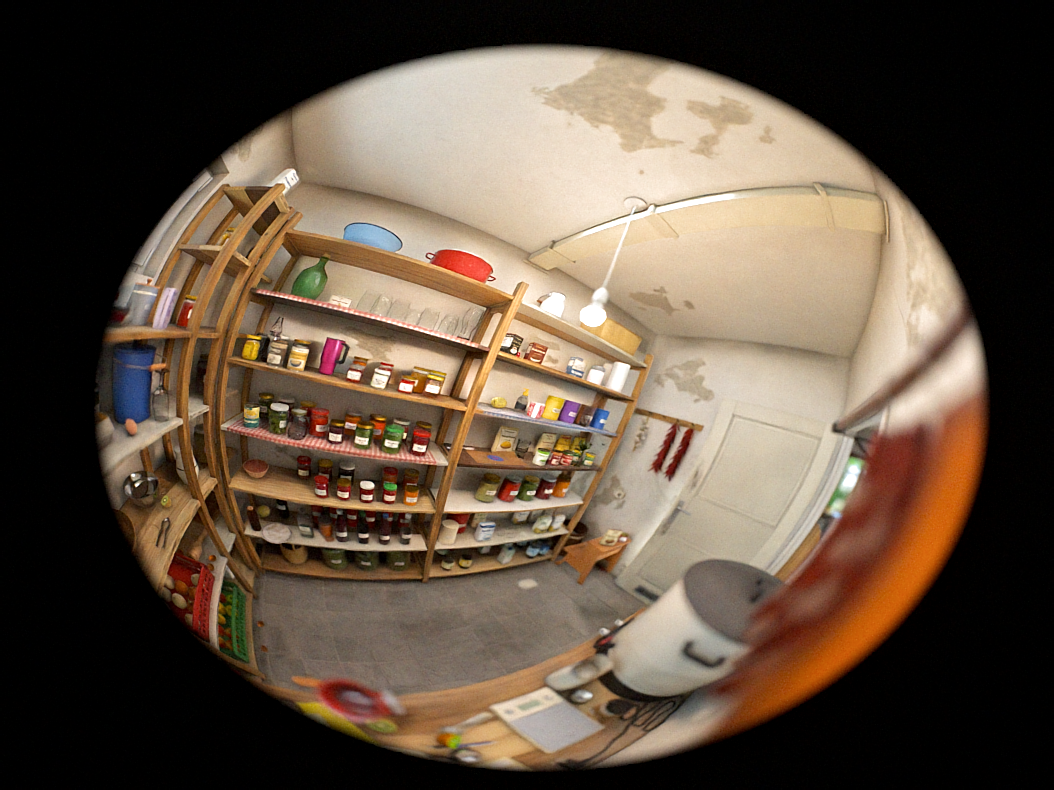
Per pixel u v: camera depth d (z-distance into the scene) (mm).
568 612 1210
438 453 1168
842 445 805
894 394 89
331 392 956
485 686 200
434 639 714
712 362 1702
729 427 1426
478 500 1395
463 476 1502
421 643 649
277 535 651
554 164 477
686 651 178
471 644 751
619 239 845
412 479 1203
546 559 1883
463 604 1099
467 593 1219
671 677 158
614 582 1640
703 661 140
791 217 287
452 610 1011
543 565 1780
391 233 659
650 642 270
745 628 170
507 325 1048
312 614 495
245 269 331
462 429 1083
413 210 824
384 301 969
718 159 234
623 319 1859
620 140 290
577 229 919
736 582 323
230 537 400
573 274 1449
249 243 385
